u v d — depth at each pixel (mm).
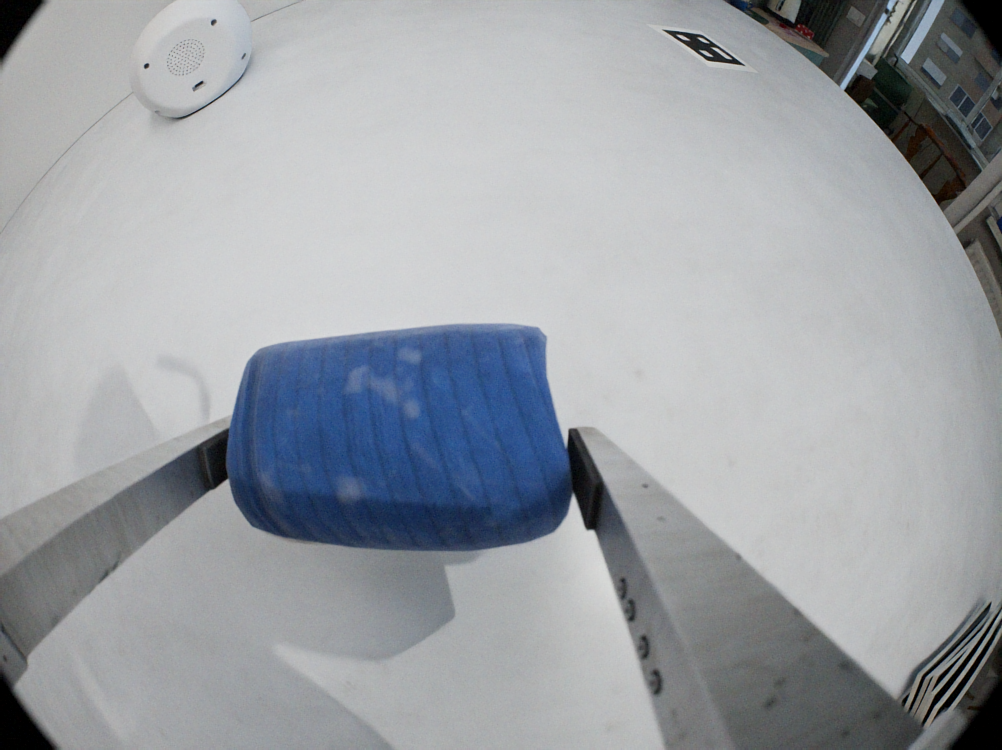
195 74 177
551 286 159
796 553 125
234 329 147
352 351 89
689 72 244
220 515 121
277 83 217
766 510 131
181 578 109
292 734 90
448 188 175
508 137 191
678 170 191
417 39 238
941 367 164
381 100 202
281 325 149
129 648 88
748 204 188
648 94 220
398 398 80
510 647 113
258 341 146
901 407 150
